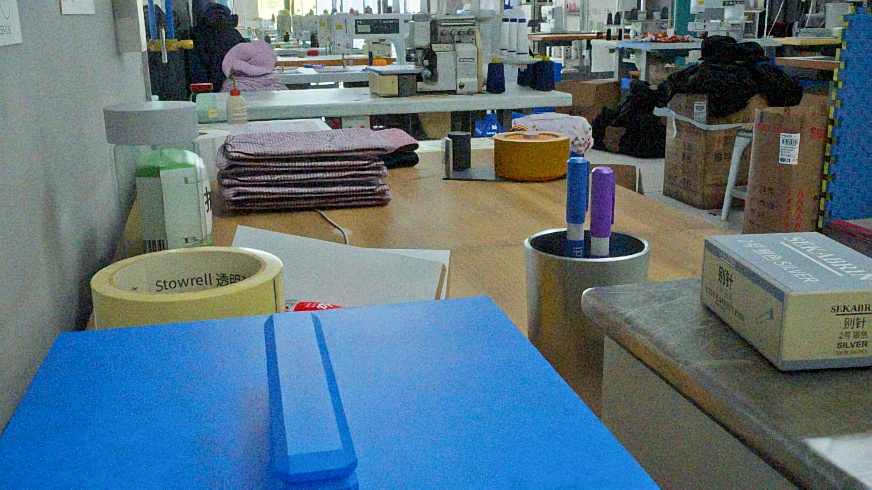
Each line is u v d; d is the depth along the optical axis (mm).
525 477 227
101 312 419
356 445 245
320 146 1005
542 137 1191
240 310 418
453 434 251
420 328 336
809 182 3325
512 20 2952
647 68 7022
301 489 187
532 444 245
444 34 2762
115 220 1035
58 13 755
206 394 280
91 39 955
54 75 711
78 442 249
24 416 266
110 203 1002
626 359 376
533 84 2954
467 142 1221
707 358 316
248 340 326
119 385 288
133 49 1217
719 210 4460
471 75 2821
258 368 300
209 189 788
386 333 331
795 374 301
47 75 681
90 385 288
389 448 244
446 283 599
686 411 329
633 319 358
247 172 1044
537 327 489
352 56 5376
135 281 466
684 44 6754
